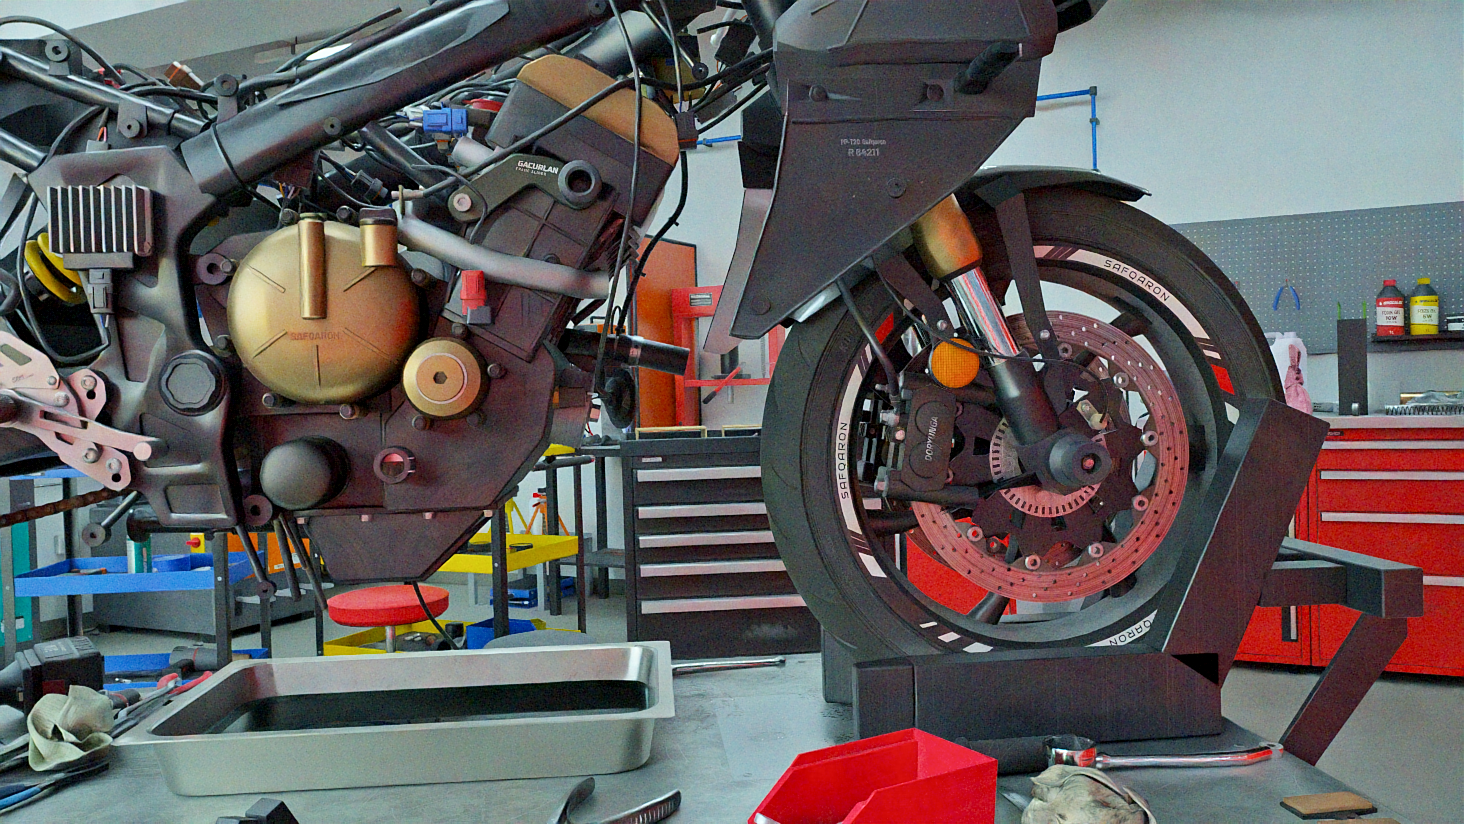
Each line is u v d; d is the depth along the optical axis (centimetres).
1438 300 427.2
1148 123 470.7
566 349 134.6
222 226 131.4
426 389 101.5
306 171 107.6
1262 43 451.7
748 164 142.9
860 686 115.0
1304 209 447.2
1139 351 121.2
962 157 106.9
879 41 104.5
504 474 107.4
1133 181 473.9
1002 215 115.3
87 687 127.3
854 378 120.2
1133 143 473.4
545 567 550.6
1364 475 382.4
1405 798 281.6
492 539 344.7
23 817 106.1
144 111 107.4
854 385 120.3
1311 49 444.4
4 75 107.5
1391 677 390.4
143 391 103.7
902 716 115.4
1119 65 474.8
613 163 106.1
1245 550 118.4
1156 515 121.7
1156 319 125.4
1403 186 432.7
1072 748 106.8
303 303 98.8
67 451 101.2
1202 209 463.0
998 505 120.2
